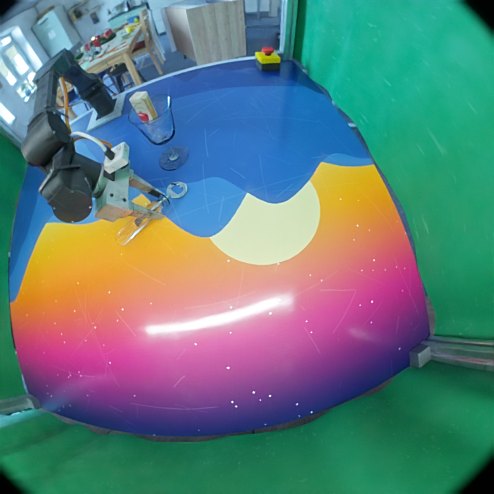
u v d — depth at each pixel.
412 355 0.288
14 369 0.286
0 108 0.895
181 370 0.328
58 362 0.330
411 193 0.341
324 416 0.280
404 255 0.357
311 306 0.348
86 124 0.536
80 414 0.290
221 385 0.318
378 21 0.165
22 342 0.340
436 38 0.082
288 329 0.340
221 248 0.384
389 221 0.379
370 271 0.355
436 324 0.305
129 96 0.550
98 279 0.381
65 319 0.360
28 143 0.134
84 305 0.367
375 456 0.121
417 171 0.299
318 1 0.251
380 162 0.402
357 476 0.104
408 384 0.241
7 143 0.378
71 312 0.364
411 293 0.335
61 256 0.402
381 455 0.117
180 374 0.326
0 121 0.278
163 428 0.292
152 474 0.166
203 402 0.310
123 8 1.445
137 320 0.356
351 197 0.397
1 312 0.326
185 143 0.457
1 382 0.200
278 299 0.355
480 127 0.111
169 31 1.429
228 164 0.432
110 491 0.091
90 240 0.407
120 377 0.325
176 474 0.175
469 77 0.077
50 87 0.152
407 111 0.253
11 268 0.408
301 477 0.143
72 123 0.557
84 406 0.299
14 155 0.440
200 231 0.395
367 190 0.400
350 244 0.372
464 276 0.215
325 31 0.320
